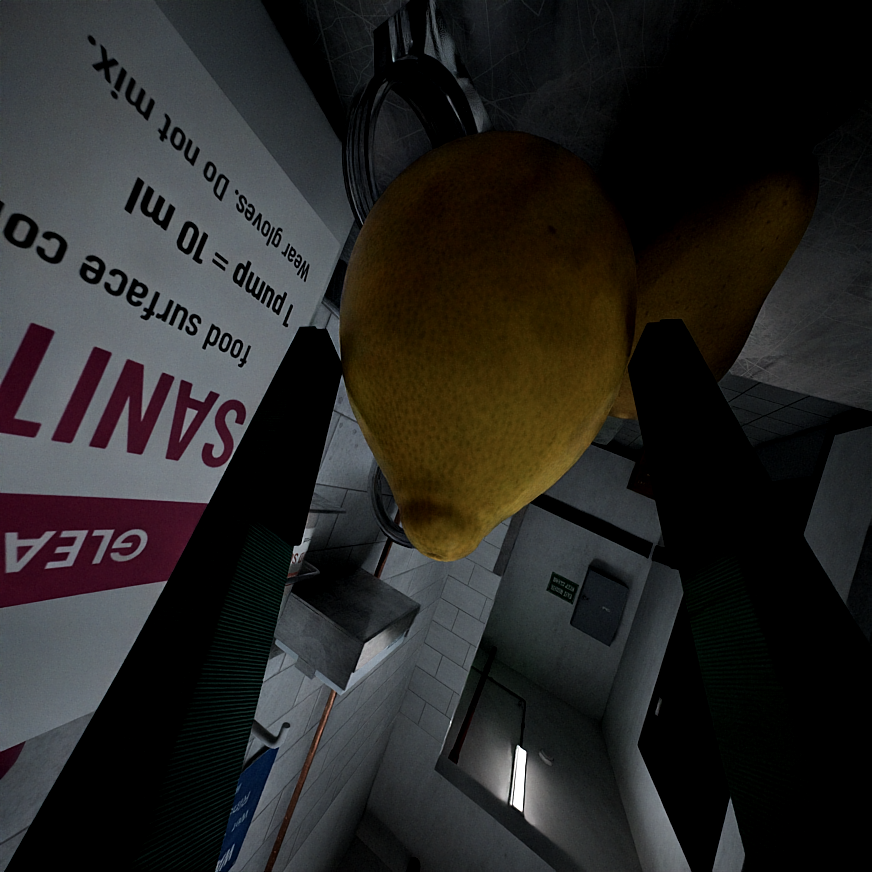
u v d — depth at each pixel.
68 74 0.083
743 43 0.081
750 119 0.092
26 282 0.086
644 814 2.406
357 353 0.057
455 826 1.556
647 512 3.932
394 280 0.052
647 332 0.058
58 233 0.087
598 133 0.109
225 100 0.109
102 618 0.123
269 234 0.133
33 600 0.105
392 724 1.647
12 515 0.096
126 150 0.093
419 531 0.054
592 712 3.778
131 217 0.098
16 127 0.079
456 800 1.570
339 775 1.141
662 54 0.087
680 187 0.092
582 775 2.818
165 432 0.122
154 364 0.113
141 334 0.107
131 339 0.106
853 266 0.115
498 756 2.578
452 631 1.688
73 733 0.339
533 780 2.513
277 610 0.054
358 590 0.664
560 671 3.919
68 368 0.096
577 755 3.036
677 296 0.094
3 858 0.324
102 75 0.087
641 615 3.615
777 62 0.082
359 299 0.056
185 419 0.126
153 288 0.106
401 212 0.054
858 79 0.080
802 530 1.827
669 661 2.764
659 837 2.180
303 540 0.405
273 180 0.128
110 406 0.106
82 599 0.116
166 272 0.108
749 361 0.176
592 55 0.093
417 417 0.051
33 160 0.082
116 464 0.112
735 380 1.967
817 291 0.127
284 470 0.052
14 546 0.098
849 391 0.167
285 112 0.125
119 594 0.125
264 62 0.115
